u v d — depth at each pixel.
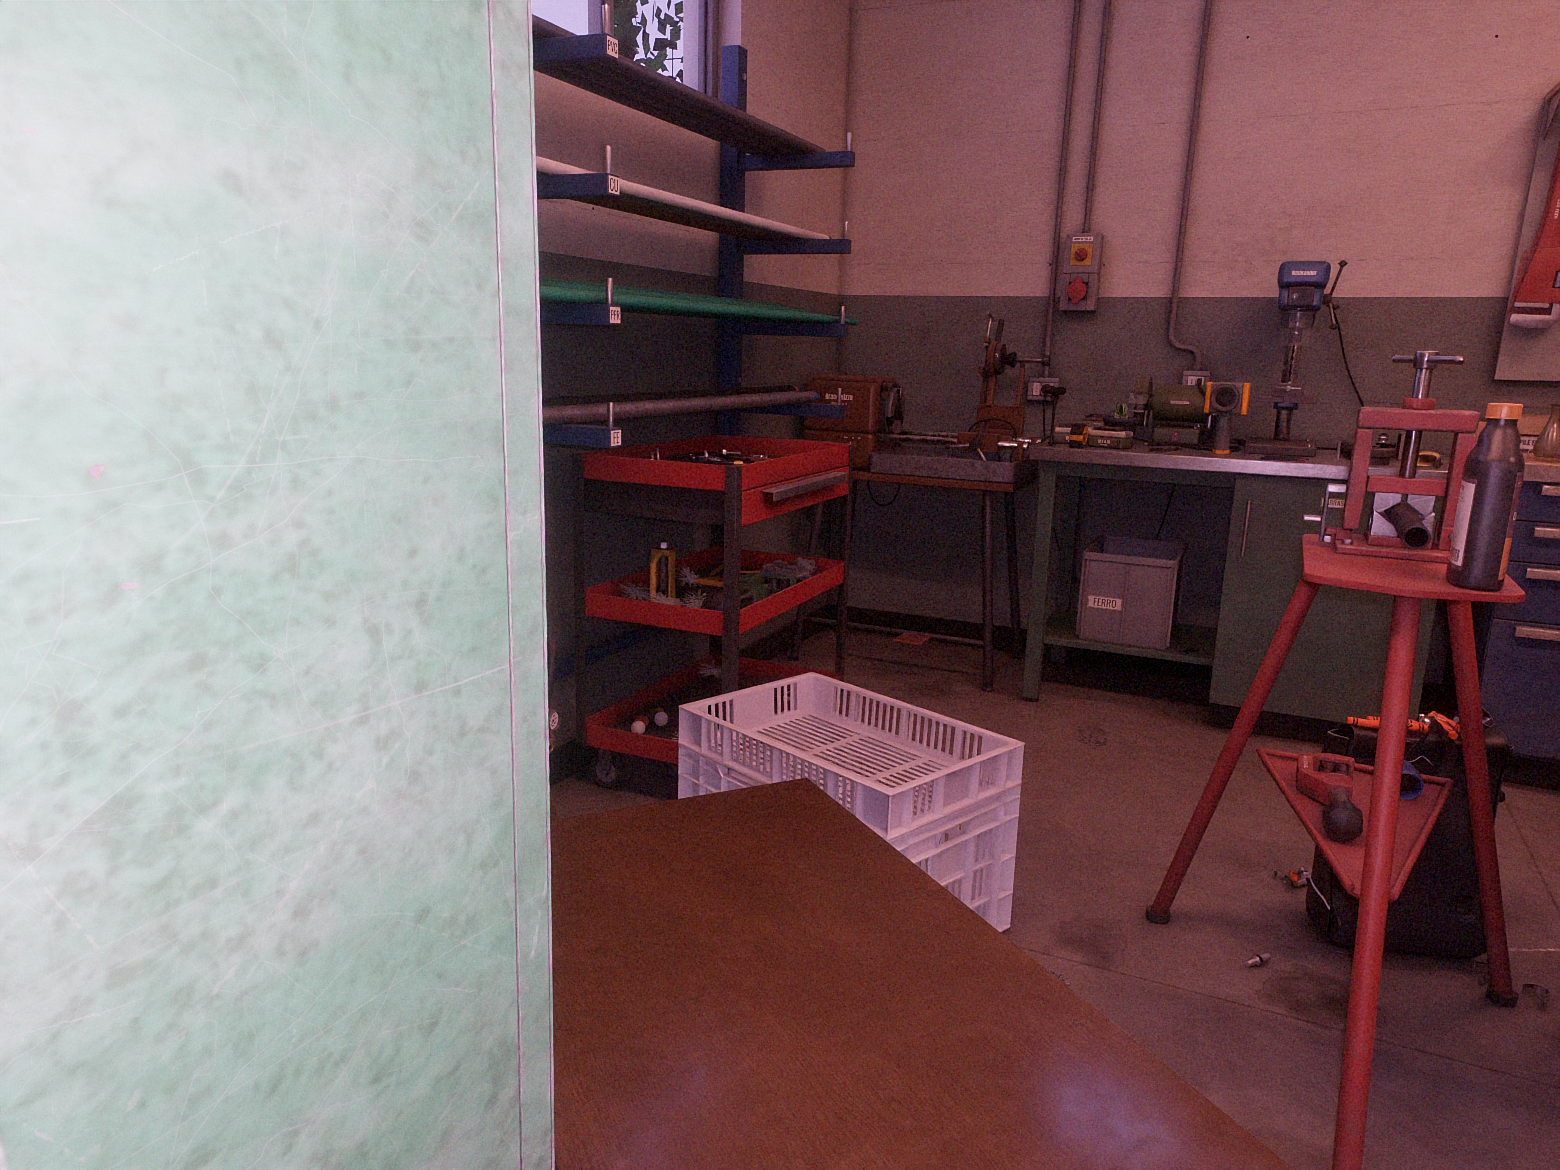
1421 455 3.142
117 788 0.224
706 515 2.559
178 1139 0.248
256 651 0.250
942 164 4.026
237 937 0.255
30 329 0.199
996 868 2.158
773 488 2.638
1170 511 3.925
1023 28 3.829
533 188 0.323
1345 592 3.196
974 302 4.072
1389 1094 1.776
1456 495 1.656
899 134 4.070
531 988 0.371
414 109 0.275
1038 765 3.106
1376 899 1.455
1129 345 3.878
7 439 0.197
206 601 0.237
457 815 0.321
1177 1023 1.936
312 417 0.257
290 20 0.240
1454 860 2.110
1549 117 3.234
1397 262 3.506
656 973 1.253
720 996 1.212
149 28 0.213
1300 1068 1.829
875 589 4.455
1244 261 3.680
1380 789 1.471
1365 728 2.138
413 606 0.294
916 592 4.383
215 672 0.241
